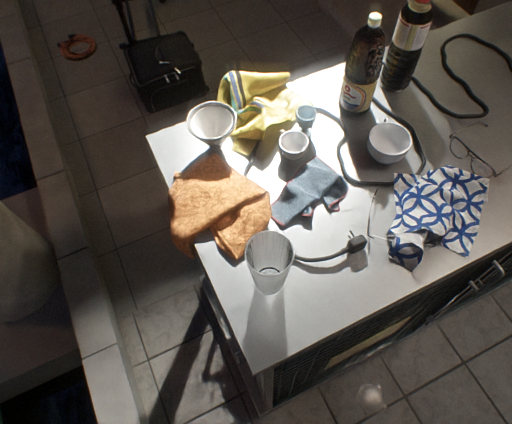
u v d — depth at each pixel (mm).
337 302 831
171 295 1967
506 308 1896
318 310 824
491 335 1837
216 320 1903
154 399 1742
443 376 1759
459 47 1197
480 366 1774
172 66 2391
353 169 992
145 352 1841
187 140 1050
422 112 1077
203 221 901
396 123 982
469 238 892
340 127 1059
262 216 889
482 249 880
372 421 1680
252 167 1003
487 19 1257
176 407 1724
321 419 1688
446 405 1702
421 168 977
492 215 920
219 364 1805
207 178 950
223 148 1034
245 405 1723
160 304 1946
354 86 988
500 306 1903
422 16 923
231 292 847
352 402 1717
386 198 949
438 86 1122
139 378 1785
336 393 1736
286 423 1684
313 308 826
